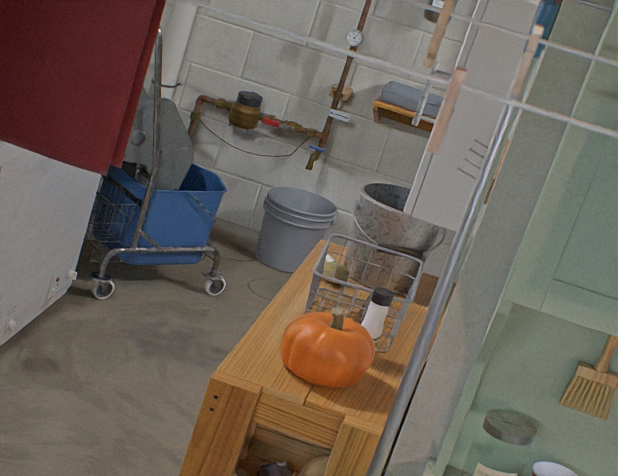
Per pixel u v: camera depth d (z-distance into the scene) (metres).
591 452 2.534
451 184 2.896
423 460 2.620
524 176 2.430
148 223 5.003
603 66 2.061
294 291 3.152
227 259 5.652
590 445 2.531
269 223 5.649
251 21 1.369
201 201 5.084
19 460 3.931
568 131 2.099
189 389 4.570
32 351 4.527
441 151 2.880
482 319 2.519
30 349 4.536
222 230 5.926
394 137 5.786
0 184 3.915
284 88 5.819
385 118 5.770
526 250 2.163
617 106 2.074
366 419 2.679
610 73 2.062
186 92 5.907
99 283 4.975
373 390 2.801
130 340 4.778
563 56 2.359
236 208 6.011
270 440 3.170
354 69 5.741
